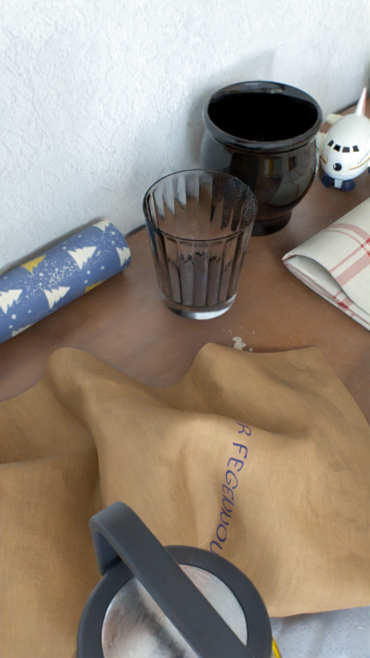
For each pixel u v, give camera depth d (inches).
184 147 25.50
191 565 9.09
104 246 22.70
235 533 16.92
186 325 22.54
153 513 15.56
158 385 21.04
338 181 26.52
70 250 22.33
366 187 26.96
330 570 16.33
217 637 7.34
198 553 9.17
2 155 20.44
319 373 21.19
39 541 16.00
